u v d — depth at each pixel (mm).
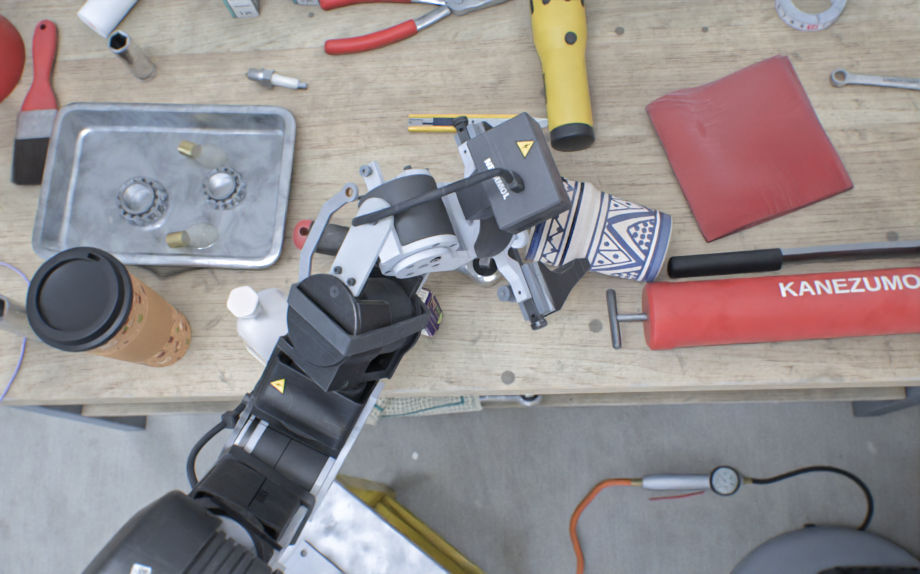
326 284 591
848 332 734
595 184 823
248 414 648
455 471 1621
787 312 725
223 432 1672
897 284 723
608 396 1386
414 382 793
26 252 852
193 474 640
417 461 1631
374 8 885
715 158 808
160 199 847
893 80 818
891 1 843
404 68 867
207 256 831
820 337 742
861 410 1545
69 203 856
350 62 873
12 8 919
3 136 884
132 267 840
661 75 843
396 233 572
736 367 773
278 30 888
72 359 823
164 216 845
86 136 872
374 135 852
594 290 799
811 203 801
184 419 1684
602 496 1590
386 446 1642
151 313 719
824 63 833
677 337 738
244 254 830
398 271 586
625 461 1601
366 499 1374
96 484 1668
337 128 857
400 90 861
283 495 558
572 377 782
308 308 596
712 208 794
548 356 789
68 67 897
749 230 801
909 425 1577
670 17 857
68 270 677
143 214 834
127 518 1648
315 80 871
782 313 726
